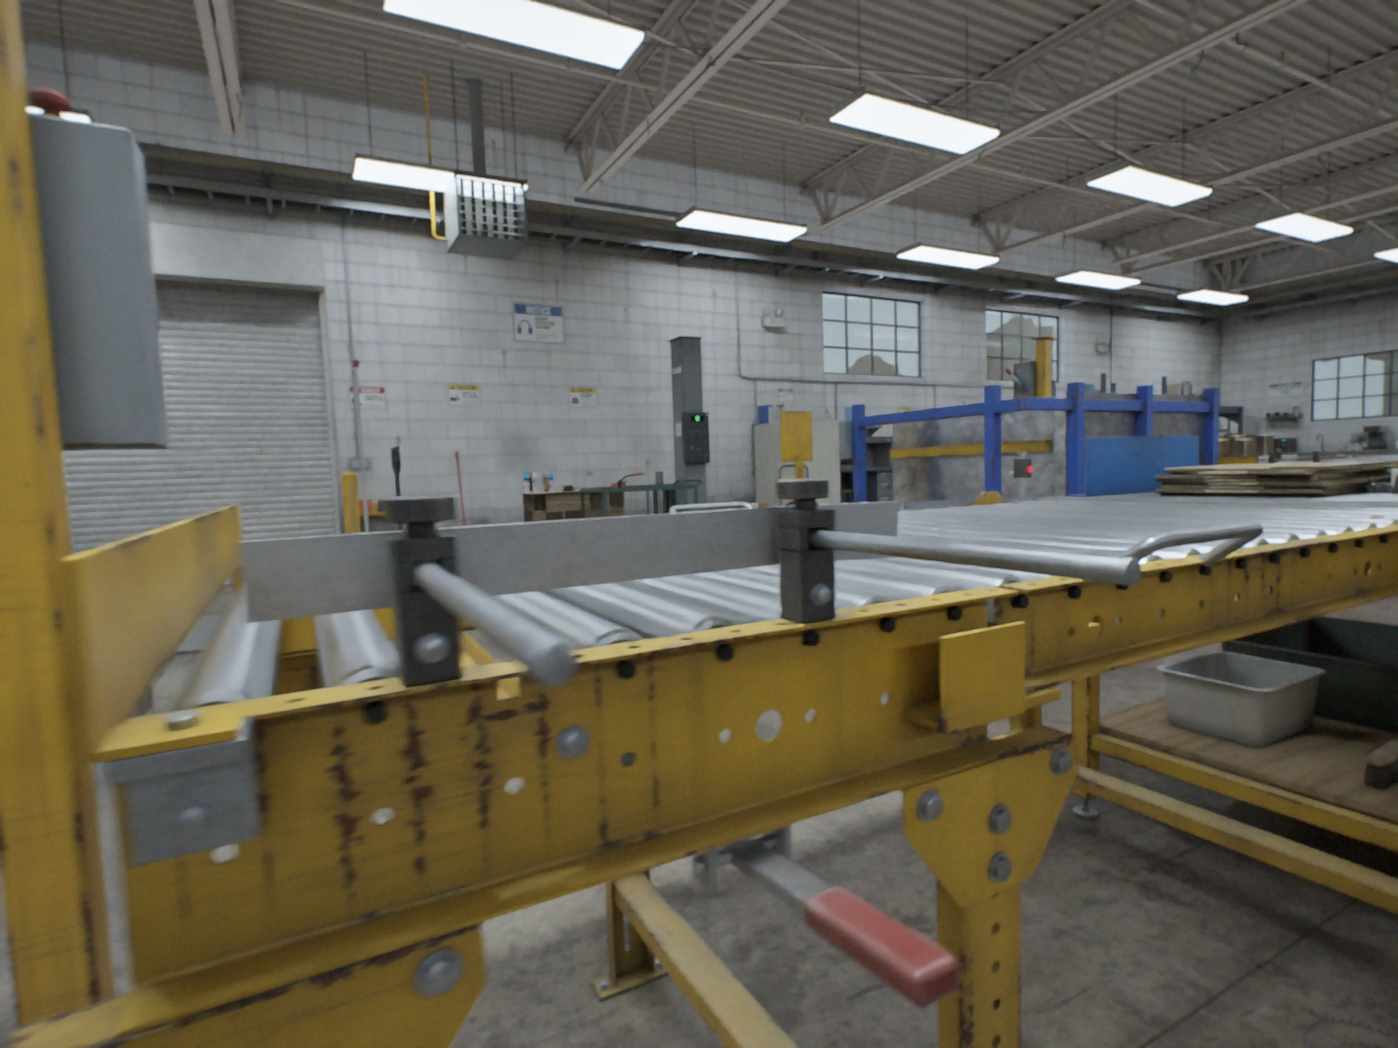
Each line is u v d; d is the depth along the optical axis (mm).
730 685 529
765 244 10083
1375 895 1283
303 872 403
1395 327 13161
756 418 10127
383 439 7891
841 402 10844
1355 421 13742
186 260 6715
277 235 7046
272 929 397
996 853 622
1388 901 1268
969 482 4271
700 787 521
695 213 8213
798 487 515
